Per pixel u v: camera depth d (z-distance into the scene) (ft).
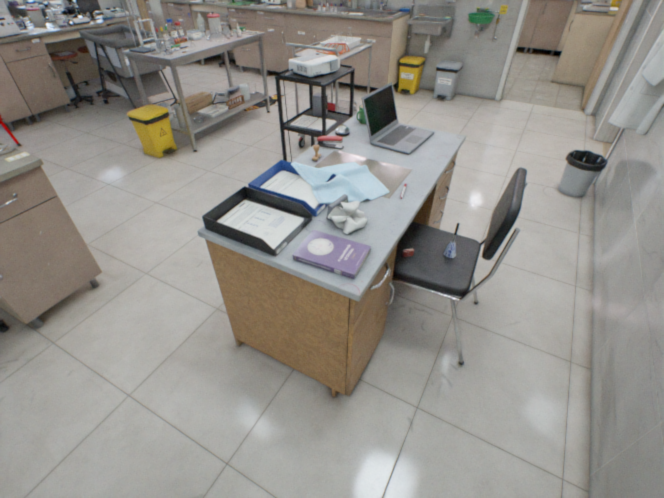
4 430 5.164
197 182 10.391
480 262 7.817
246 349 6.180
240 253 4.470
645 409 4.012
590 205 9.465
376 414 5.334
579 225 8.810
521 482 4.661
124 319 6.669
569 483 4.650
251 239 4.262
